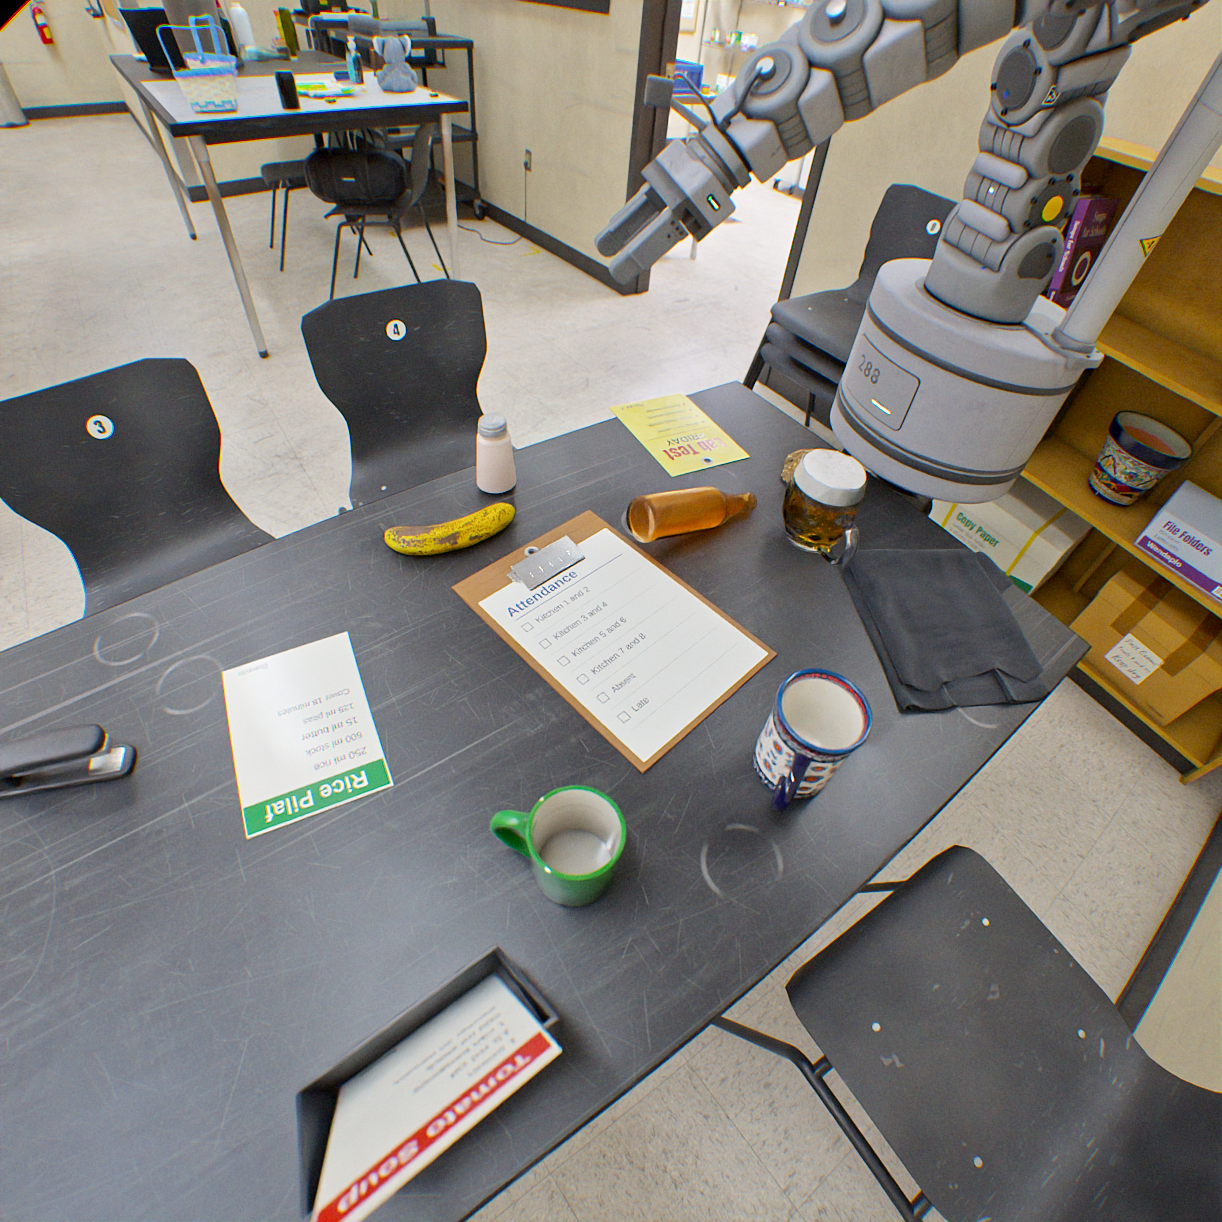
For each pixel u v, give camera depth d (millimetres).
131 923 480
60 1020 428
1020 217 689
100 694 616
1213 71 539
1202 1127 610
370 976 483
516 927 524
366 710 642
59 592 1596
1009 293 755
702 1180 946
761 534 879
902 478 939
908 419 876
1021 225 697
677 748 653
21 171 4150
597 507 883
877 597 792
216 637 681
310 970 479
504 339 2710
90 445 961
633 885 558
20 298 2751
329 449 2103
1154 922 1289
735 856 584
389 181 2469
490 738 639
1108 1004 768
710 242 3859
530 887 547
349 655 683
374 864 544
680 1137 986
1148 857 1395
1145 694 1563
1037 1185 632
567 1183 928
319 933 499
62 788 546
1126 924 1283
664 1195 928
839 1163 974
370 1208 253
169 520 1103
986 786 1494
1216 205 1222
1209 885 1256
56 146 4673
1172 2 456
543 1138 423
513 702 669
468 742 634
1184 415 1443
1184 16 496
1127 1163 623
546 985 495
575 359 2638
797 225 2142
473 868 553
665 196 547
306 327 1120
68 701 606
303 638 694
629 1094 1025
